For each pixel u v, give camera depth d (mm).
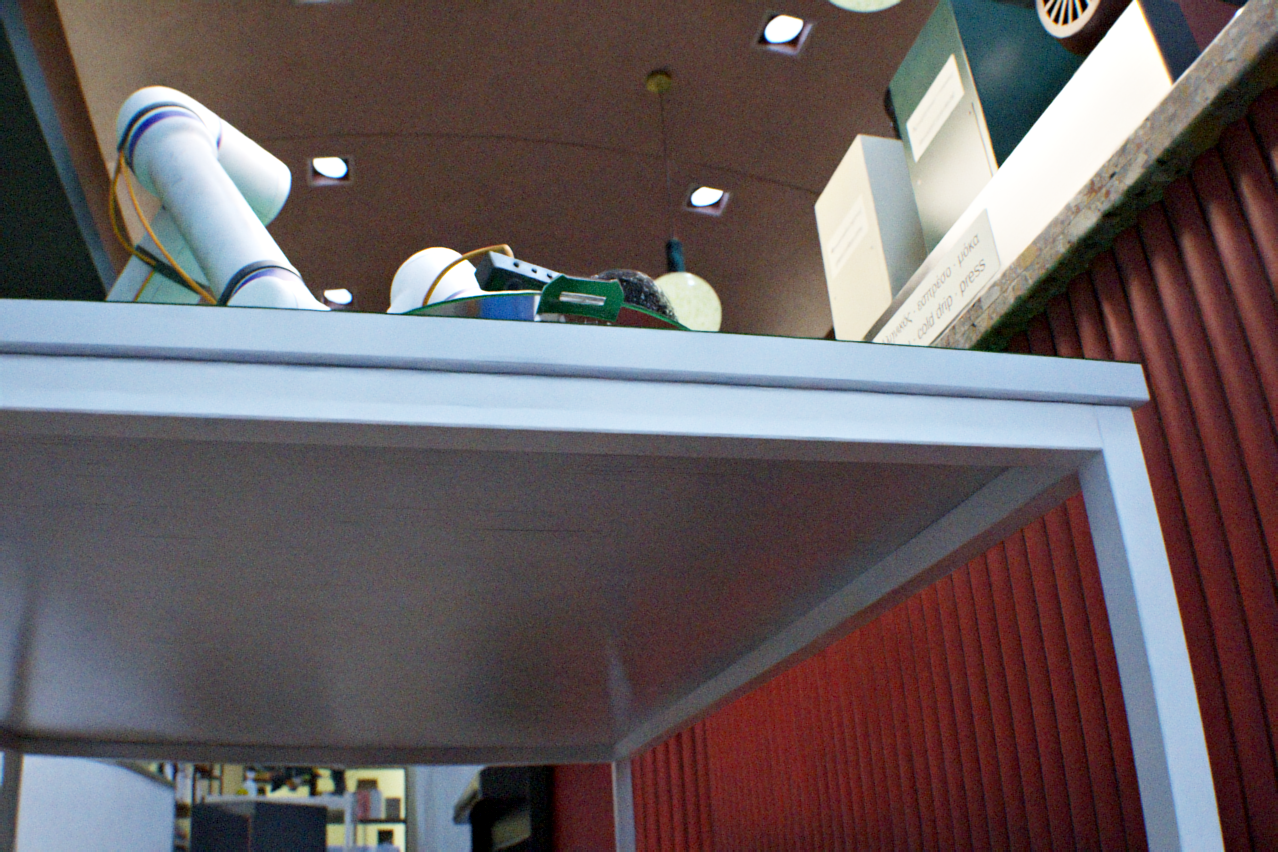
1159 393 799
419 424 548
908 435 617
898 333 1246
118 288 1385
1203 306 750
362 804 6873
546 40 3739
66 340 508
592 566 921
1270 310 686
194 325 529
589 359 576
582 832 3303
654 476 730
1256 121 692
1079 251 878
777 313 5388
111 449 629
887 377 618
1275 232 677
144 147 1221
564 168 4445
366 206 4522
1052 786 908
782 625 1188
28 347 505
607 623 1122
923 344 1183
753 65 3863
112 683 1332
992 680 1023
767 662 1253
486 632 1130
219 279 1048
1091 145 877
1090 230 850
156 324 524
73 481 673
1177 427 777
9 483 670
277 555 844
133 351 519
